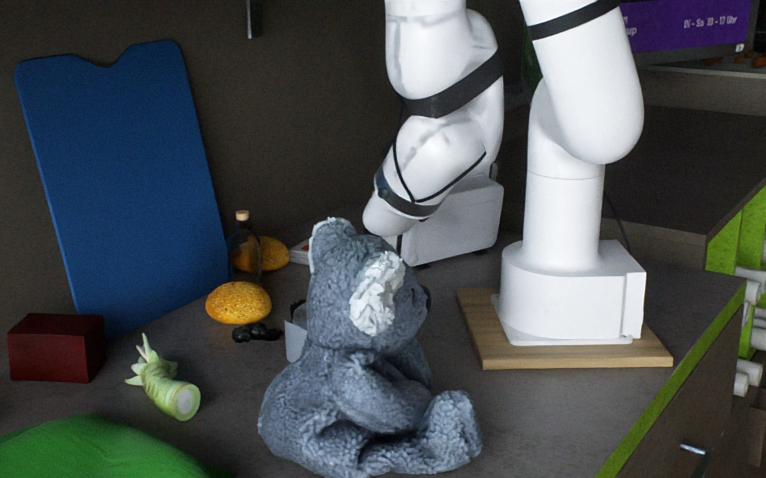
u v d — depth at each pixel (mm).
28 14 994
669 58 2186
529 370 1008
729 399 1293
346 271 797
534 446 870
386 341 814
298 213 1442
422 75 955
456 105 986
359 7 1486
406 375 917
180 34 1174
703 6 2187
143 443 803
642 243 1534
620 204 1622
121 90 1092
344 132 1509
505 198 1650
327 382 806
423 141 980
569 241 1029
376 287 765
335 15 1436
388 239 1278
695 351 1079
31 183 1030
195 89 1211
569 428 900
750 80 2452
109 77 1079
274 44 1327
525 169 1827
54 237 1067
